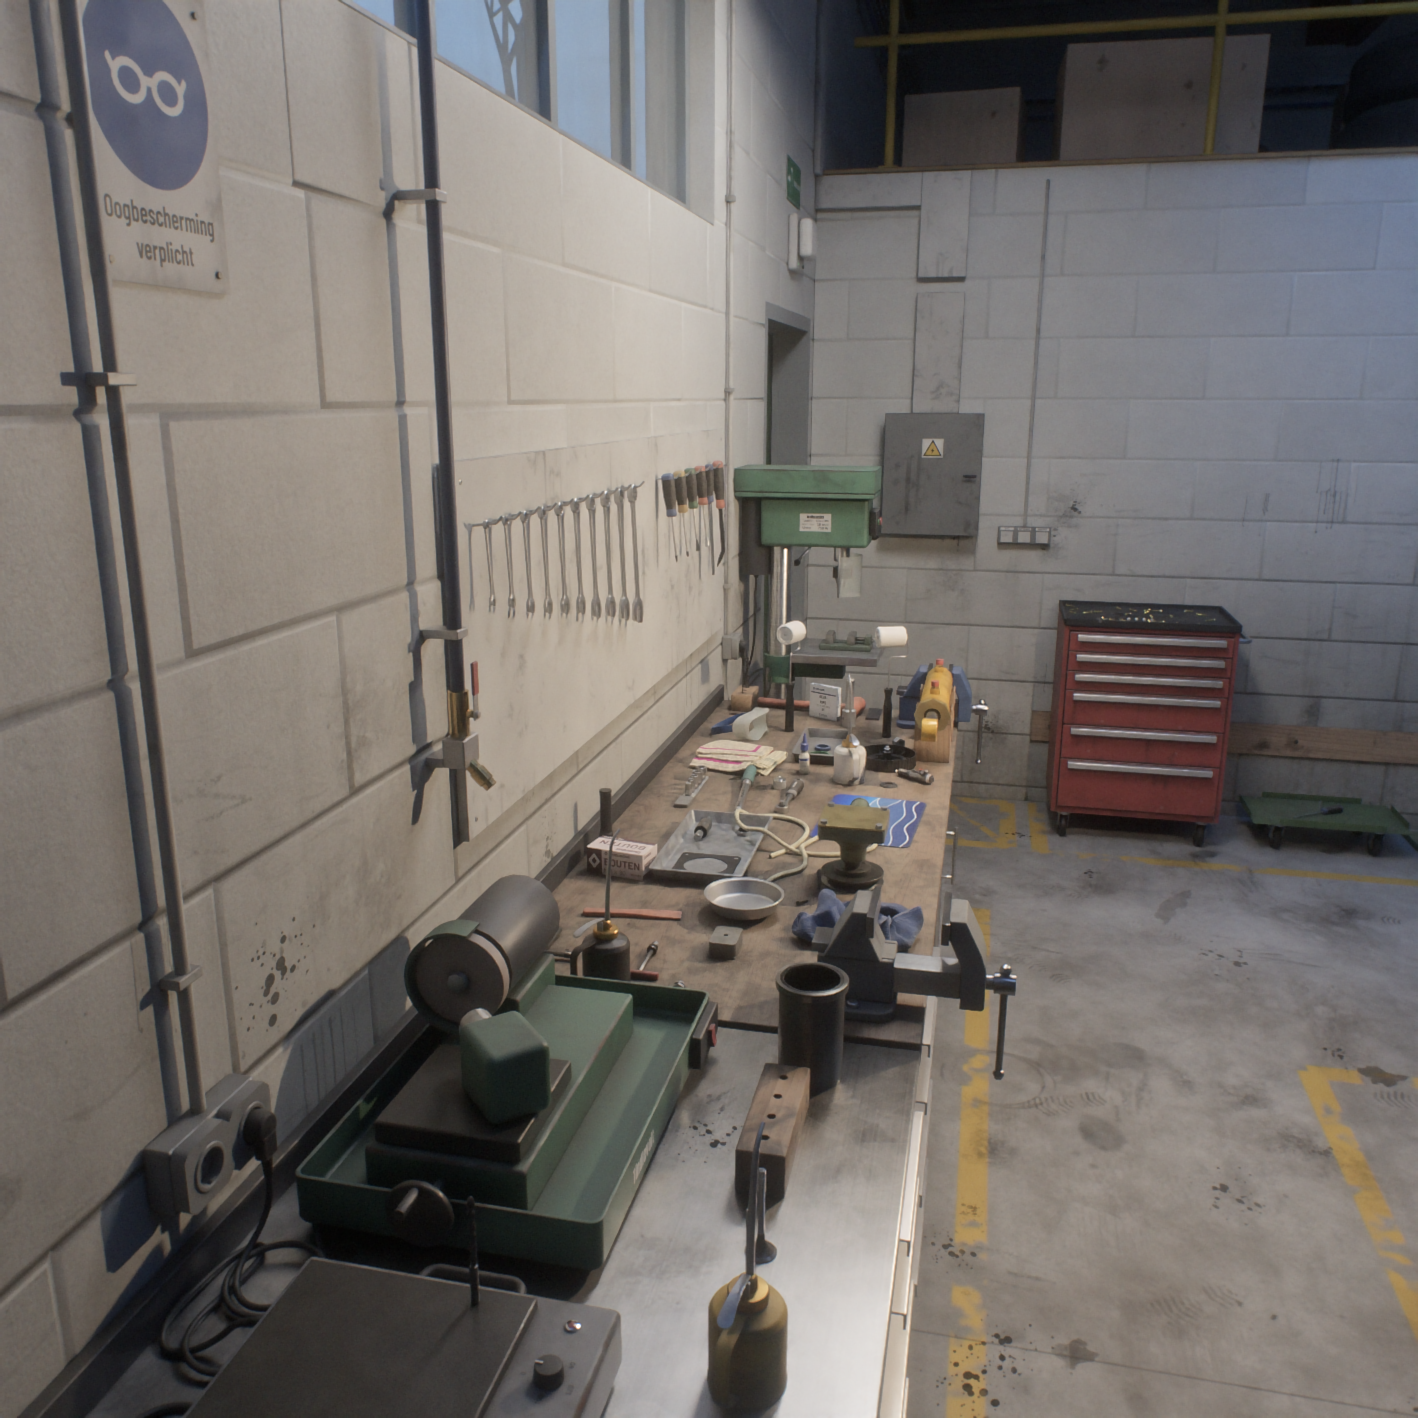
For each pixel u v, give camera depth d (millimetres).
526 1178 1357
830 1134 1580
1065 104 5132
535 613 2166
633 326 2712
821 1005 1645
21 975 1058
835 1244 1376
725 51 3416
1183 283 4961
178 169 1190
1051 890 4620
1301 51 8251
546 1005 1719
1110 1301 2526
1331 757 5263
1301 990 3848
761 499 3924
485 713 1972
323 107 1441
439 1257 1354
